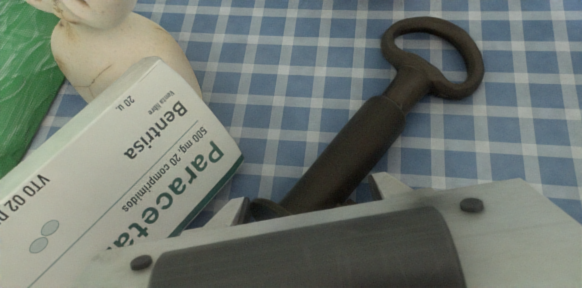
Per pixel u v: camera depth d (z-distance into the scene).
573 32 0.271
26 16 0.309
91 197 0.197
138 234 0.211
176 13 0.304
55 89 0.281
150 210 0.212
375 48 0.278
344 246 0.113
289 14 0.295
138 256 0.151
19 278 0.188
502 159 0.240
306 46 0.283
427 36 0.279
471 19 0.281
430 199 0.154
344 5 0.295
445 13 0.285
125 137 0.201
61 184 0.191
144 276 0.143
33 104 0.277
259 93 0.271
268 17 0.296
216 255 0.118
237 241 0.122
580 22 0.273
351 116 0.259
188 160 0.219
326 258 0.112
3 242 0.183
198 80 0.279
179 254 0.122
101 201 0.200
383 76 0.269
